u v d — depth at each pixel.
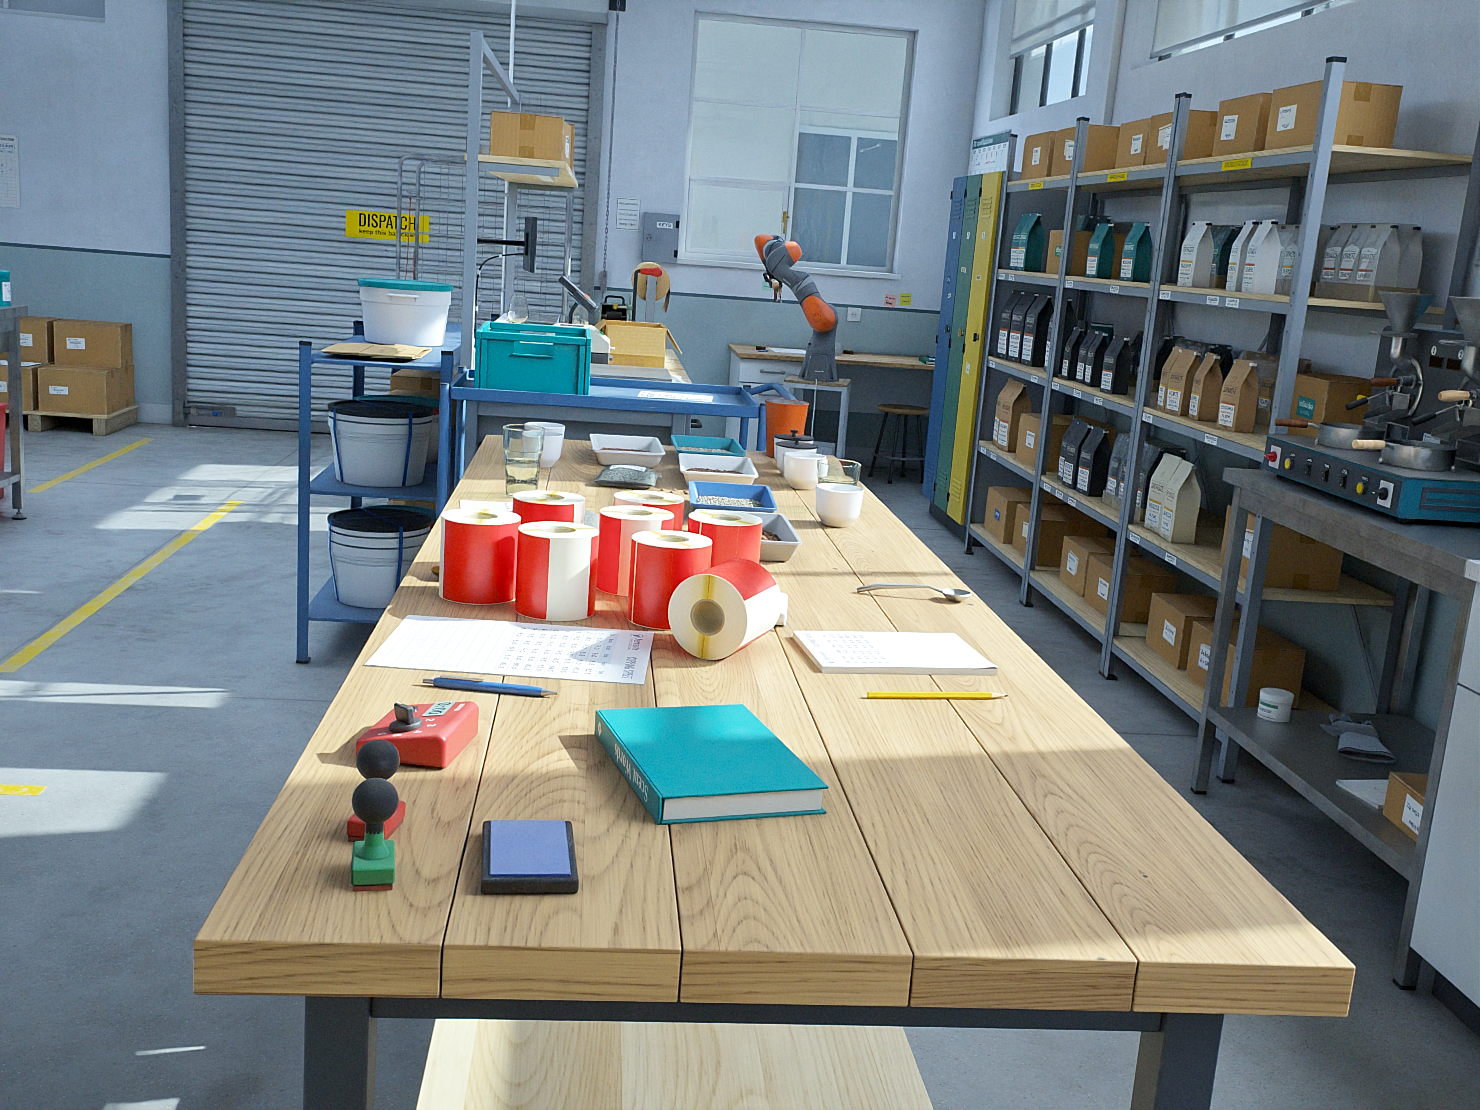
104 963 2.685
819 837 1.182
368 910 1.002
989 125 8.754
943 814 1.251
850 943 1.006
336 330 9.003
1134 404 4.889
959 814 1.253
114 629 4.734
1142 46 6.414
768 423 3.240
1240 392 4.204
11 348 6.038
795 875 1.107
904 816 1.239
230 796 3.475
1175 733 4.488
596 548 1.791
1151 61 6.432
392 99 8.749
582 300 5.031
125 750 3.714
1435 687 3.896
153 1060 2.397
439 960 0.965
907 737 1.442
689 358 9.310
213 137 8.697
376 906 1.008
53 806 3.348
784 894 1.074
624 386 4.275
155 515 6.465
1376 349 4.279
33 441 8.102
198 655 4.529
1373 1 4.410
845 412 8.664
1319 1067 2.644
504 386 3.812
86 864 3.073
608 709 1.381
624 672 1.580
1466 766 2.764
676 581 1.753
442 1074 1.914
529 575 1.766
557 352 3.808
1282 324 4.814
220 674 4.363
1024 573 6.012
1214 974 1.022
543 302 9.083
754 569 1.700
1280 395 3.855
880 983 0.999
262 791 3.518
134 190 8.782
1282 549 4.043
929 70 9.066
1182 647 4.639
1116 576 4.970
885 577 2.143
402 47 8.692
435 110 8.796
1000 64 8.709
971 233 7.208
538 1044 2.000
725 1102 1.899
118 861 3.097
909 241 9.282
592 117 8.849
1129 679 5.040
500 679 1.528
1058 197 6.821
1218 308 5.378
